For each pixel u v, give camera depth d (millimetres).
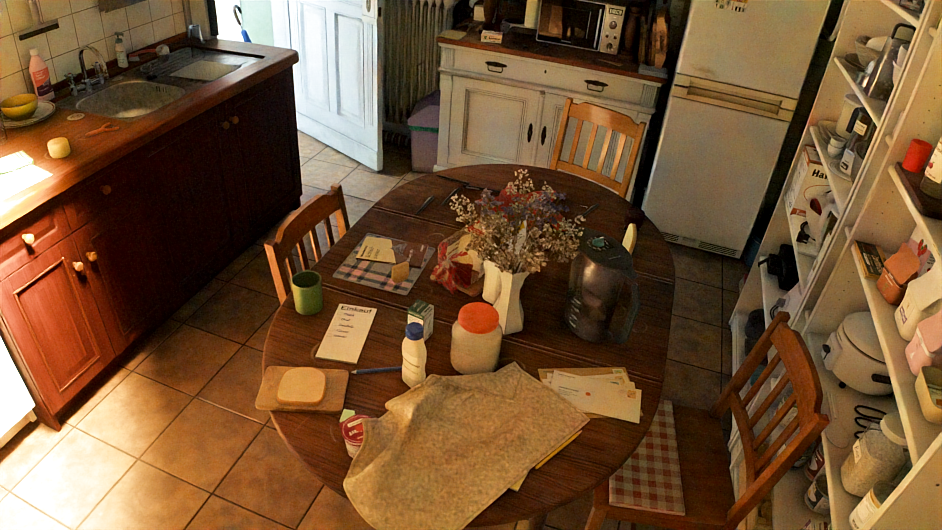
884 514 999
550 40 3284
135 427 2147
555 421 1377
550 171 2415
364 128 3787
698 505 1562
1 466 1928
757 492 1440
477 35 3355
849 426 1428
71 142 1996
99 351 2182
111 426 2137
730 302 3047
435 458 1250
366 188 3712
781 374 1841
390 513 1170
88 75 2511
